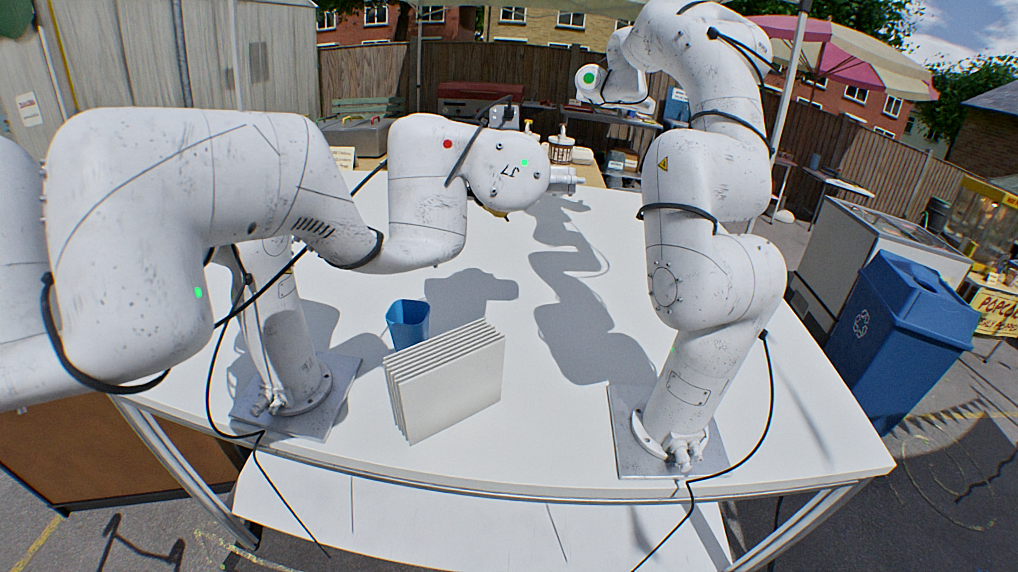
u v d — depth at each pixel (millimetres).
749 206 350
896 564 921
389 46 4045
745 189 333
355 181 1407
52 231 106
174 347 146
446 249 344
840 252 1941
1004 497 1036
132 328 125
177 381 534
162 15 1773
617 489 474
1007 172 4095
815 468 476
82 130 107
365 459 482
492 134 329
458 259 945
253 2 2621
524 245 1029
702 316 339
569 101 3961
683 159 320
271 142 189
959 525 984
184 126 147
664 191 343
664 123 4124
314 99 4166
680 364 449
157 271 136
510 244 1029
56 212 104
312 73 3963
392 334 592
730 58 327
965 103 4679
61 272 108
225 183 168
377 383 600
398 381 451
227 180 168
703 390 436
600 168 4061
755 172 332
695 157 314
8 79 1192
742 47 336
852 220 1828
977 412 1544
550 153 1865
